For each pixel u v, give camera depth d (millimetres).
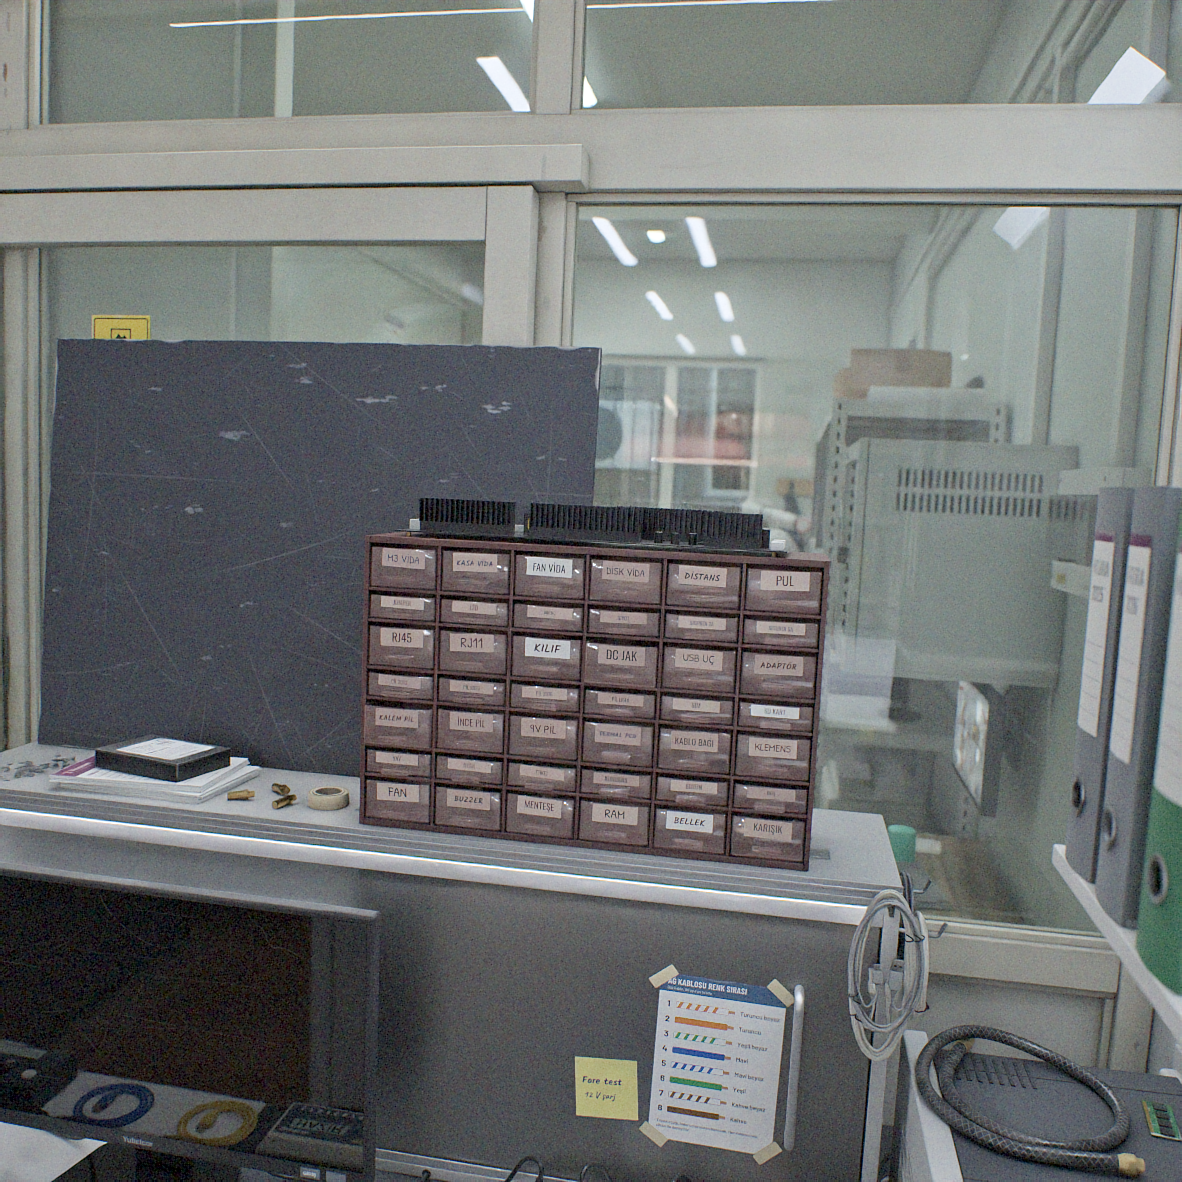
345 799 1375
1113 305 1883
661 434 8718
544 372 1461
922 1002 1184
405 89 3977
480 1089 1309
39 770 1473
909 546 2133
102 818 1355
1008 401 2775
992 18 3156
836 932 1210
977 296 3361
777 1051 1235
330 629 1521
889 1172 1326
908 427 3616
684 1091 1260
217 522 1551
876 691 3333
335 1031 1191
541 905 1272
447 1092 1318
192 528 1558
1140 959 705
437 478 1490
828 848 1300
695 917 1238
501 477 1473
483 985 1295
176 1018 1228
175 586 1564
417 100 4089
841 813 1447
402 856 1281
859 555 2153
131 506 1576
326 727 1524
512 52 3589
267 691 1539
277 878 1358
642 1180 1281
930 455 2110
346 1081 1194
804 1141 1239
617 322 6812
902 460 2120
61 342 1594
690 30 3352
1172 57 1633
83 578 1591
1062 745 2046
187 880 1382
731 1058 1246
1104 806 819
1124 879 758
